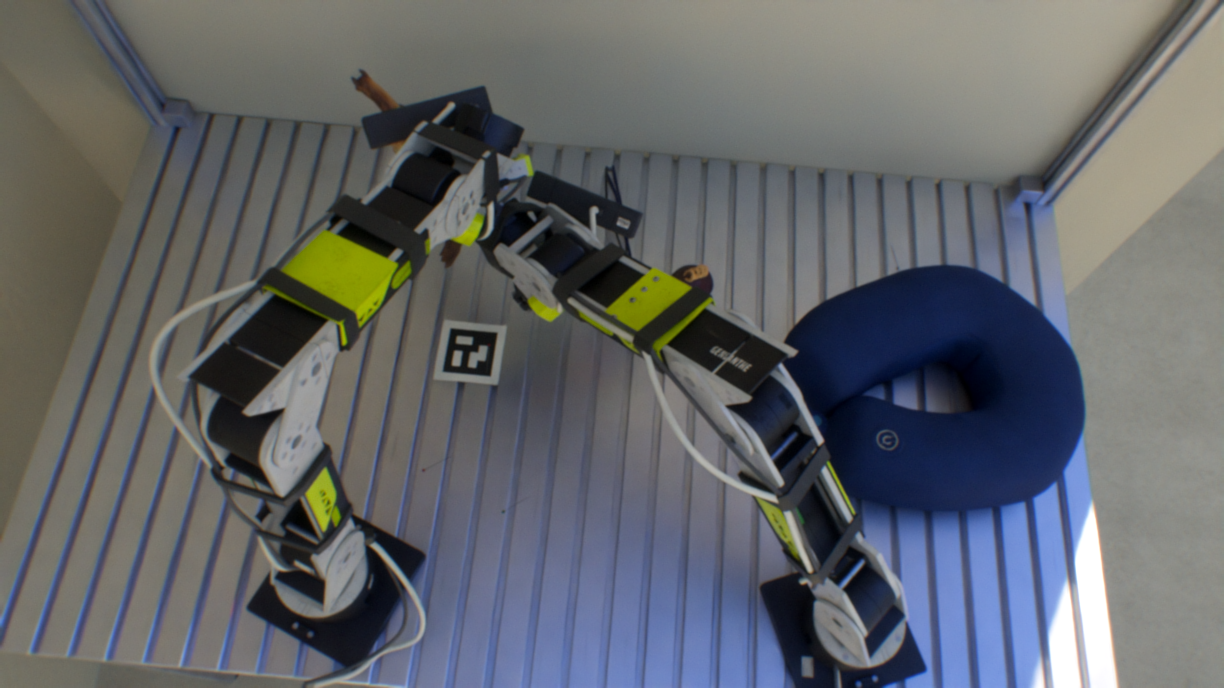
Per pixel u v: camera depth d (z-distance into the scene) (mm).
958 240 1241
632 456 1101
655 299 798
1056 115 1143
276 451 669
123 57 1148
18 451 1366
